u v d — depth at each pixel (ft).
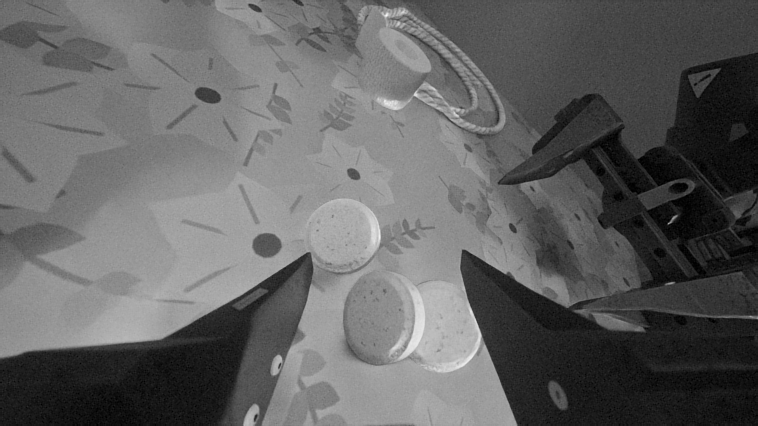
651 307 0.435
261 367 0.275
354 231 0.417
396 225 0.700
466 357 0.362
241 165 0.554
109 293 0.359
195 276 0.418
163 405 0.169
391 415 0.466
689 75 0.635
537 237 1.078
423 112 1.101
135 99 0.507
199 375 0.197
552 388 0.223
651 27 1.362
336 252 0.407
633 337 0.166
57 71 0.461
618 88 1.531
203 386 0.201
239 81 0.665
